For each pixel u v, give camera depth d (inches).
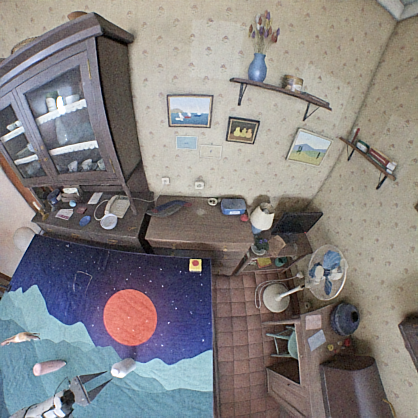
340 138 28.95
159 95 26.59
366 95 18.31
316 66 18.01
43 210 36.45
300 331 25.47
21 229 35.66
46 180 28.07
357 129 23.61
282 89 20.56
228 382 30.21
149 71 22.04
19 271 21.62
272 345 40.40
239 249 42.46
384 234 19.10
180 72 22.91
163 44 17.63
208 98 26.79
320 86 21.46
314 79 20.60
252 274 64.08
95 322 20.99
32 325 14.07
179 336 22.48
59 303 20.98
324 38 12.30
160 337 21.85
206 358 19.48
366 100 18.95
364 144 21.91
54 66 9.62
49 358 11.01
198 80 24.44
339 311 22.18
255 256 45.21
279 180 44.57
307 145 33.60
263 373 31.87
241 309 52.47
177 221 42.24
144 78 23.12
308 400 11.32
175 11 12.01
